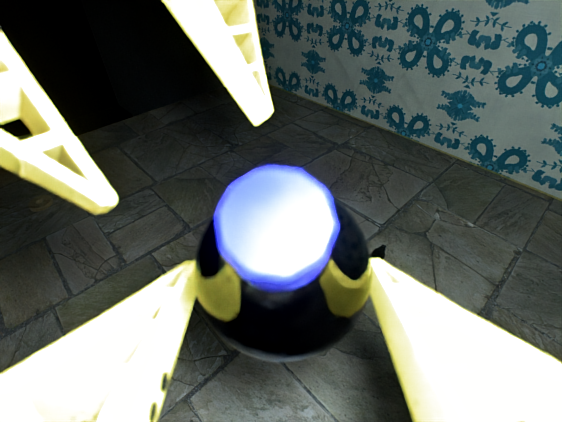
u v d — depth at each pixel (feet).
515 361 0.213
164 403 1.178
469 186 2.156
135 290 1.563
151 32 6.259
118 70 8.959
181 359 1.304
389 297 0.292
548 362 0.211
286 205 0.193
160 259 1.712
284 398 1.187
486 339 0.247
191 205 2.049
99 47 9.282
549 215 1.924
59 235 1.861
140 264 1.687
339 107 3.047
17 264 1.696
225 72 0.408
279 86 3.534
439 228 1.855
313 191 0.195
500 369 0.208
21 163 0.223
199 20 0.386
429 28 2.122
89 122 9.735
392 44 2.366
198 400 1.185
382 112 2.721
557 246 1.731
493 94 2.030
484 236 1.800
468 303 1.477
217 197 2.107
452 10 1.969
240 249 0.184
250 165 2.390
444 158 2.426
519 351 0.226
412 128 2.584
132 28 6.853
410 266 1.649
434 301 0.287
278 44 3.233
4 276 1.635
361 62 2.635
